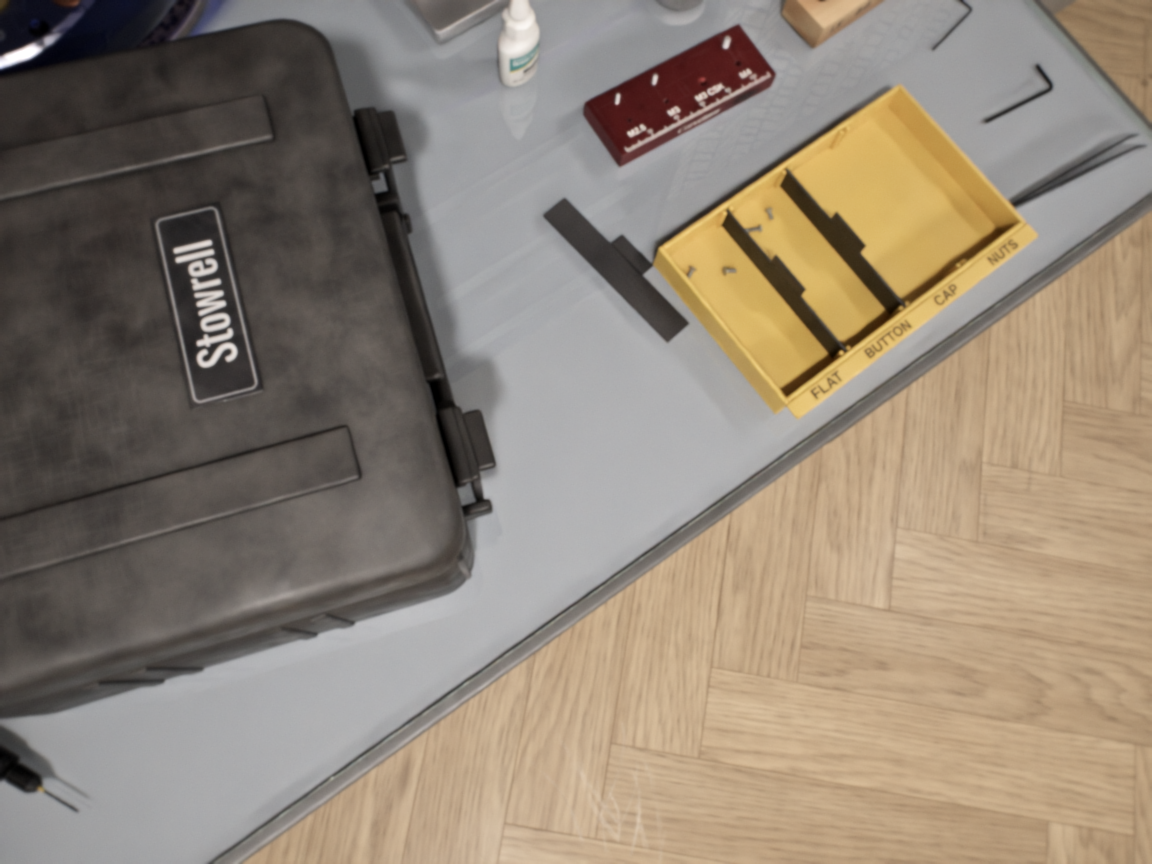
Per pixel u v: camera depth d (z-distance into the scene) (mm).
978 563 1312
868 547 1306
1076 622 1300
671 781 1208
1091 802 1239
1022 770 1243
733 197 576
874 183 609
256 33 438
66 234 406
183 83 429
